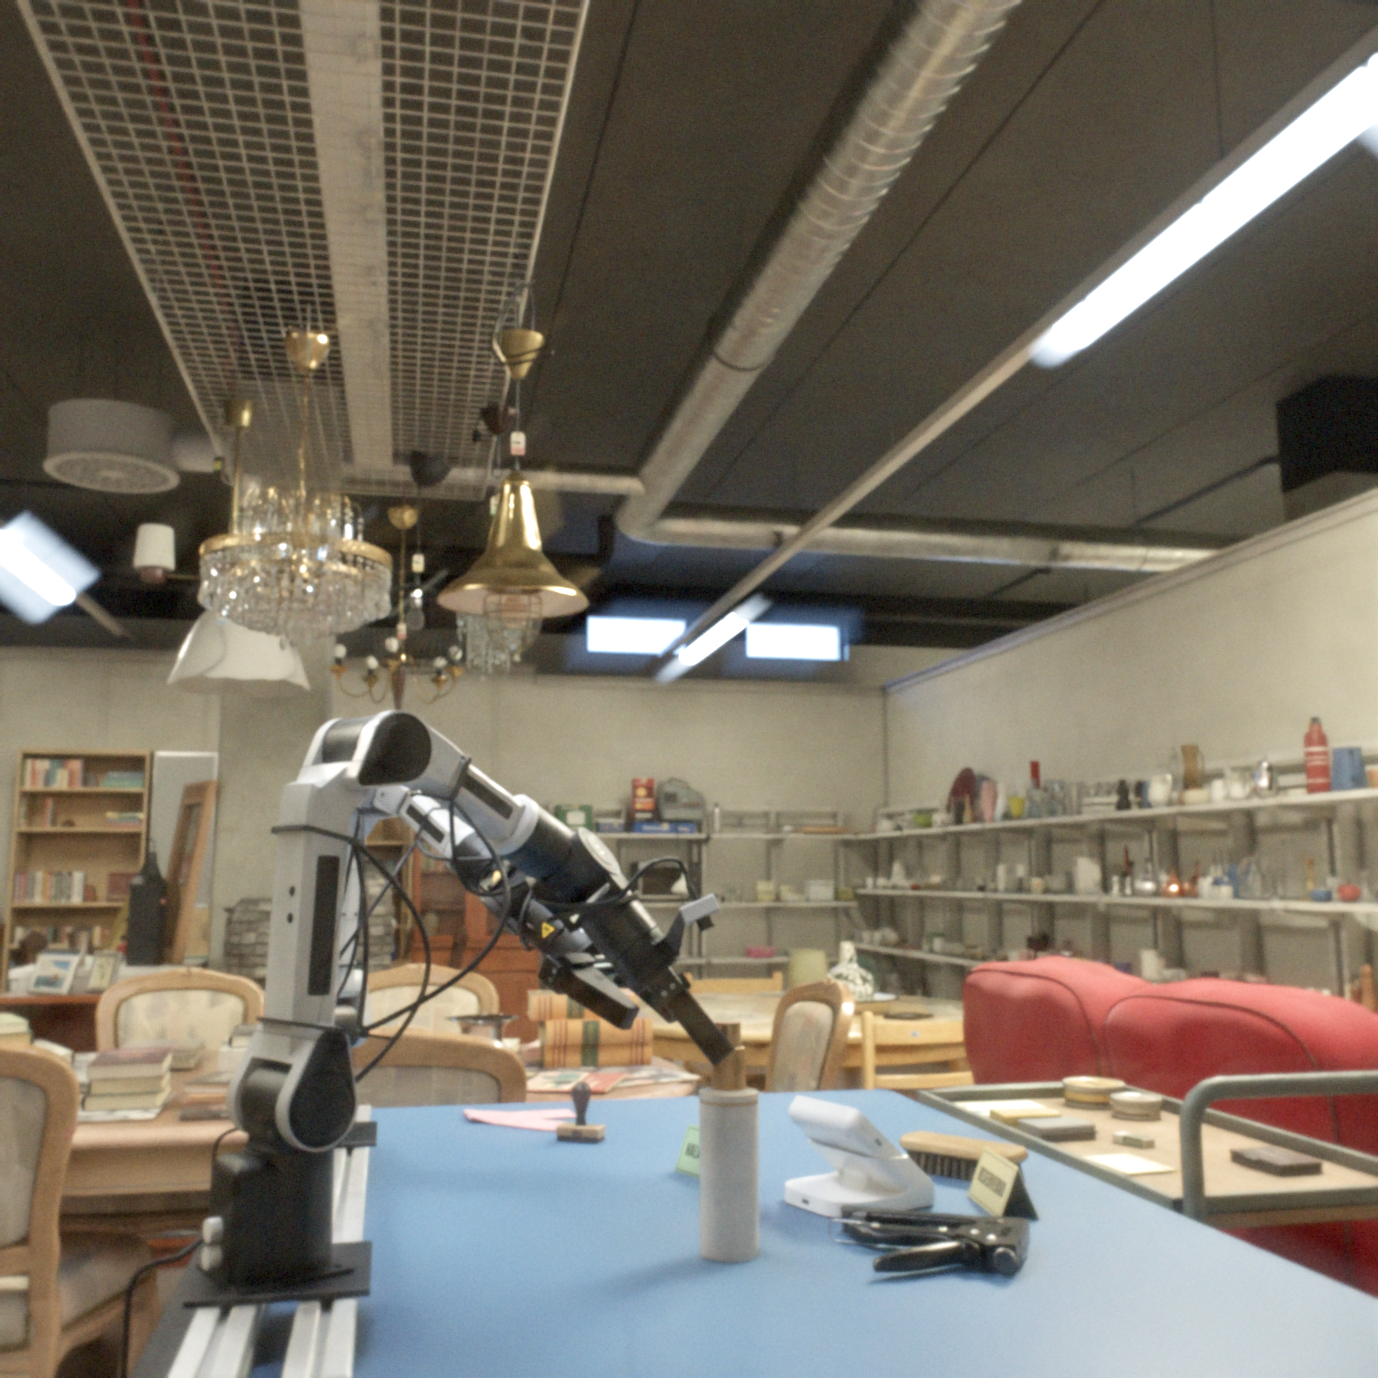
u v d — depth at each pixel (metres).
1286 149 2.839
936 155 4.177
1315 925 5.224
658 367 5.918
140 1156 2.343
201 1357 0.829
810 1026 3.162
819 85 3.806
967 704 8.546
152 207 4.497
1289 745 5.410
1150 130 4.038
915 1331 0.988
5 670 8.748
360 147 2.991
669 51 3.648
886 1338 0.974
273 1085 0.988
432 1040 2.208
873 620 10.691
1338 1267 2.118
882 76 2.877
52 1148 2.187
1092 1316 1.022
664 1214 1.330
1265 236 4.709
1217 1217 1.483
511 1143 1.683
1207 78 3.774
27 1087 2.163
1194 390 6.206
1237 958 5.549
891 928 9.326
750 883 9.604
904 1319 1.015
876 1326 0.999
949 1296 1.070
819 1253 1.192
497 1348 0.954
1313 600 5.292
